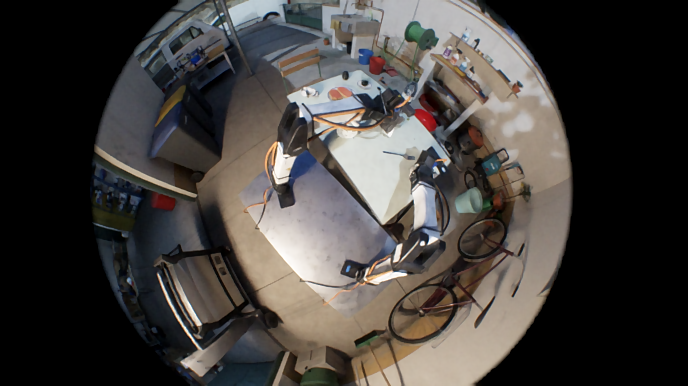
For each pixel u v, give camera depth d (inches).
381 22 52.72
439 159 17.90
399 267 12.08
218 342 16.74
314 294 47.60
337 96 32.51
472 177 60.68
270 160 60.78
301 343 40.40
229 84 77.68
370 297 23.29
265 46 94.79
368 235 26.44
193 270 26.43
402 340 26.08
